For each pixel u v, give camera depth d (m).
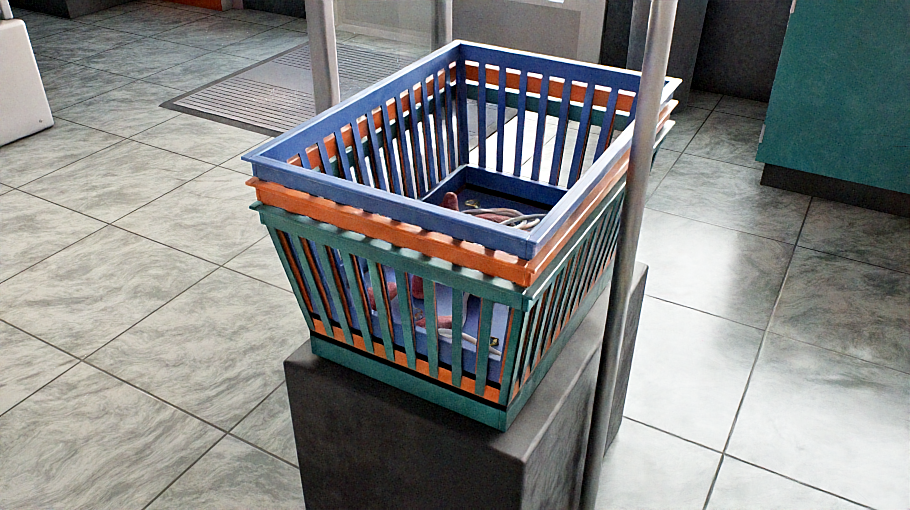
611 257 0.939
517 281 0.616
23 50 1.987
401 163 0.935
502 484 0.751
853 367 1.286
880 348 1.328
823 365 1.290
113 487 1.067
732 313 1.412
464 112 1.027
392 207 0.646
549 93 0.961
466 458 0.760
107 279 1.497
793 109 1.665
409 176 0.940
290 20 3.011
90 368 1.277
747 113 2.224
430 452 0.785
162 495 1.056
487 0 2.589
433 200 0.992
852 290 1.475
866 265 1.549
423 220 0.635
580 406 0.870
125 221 1.687
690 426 1.170
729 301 1.443
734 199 1.782
